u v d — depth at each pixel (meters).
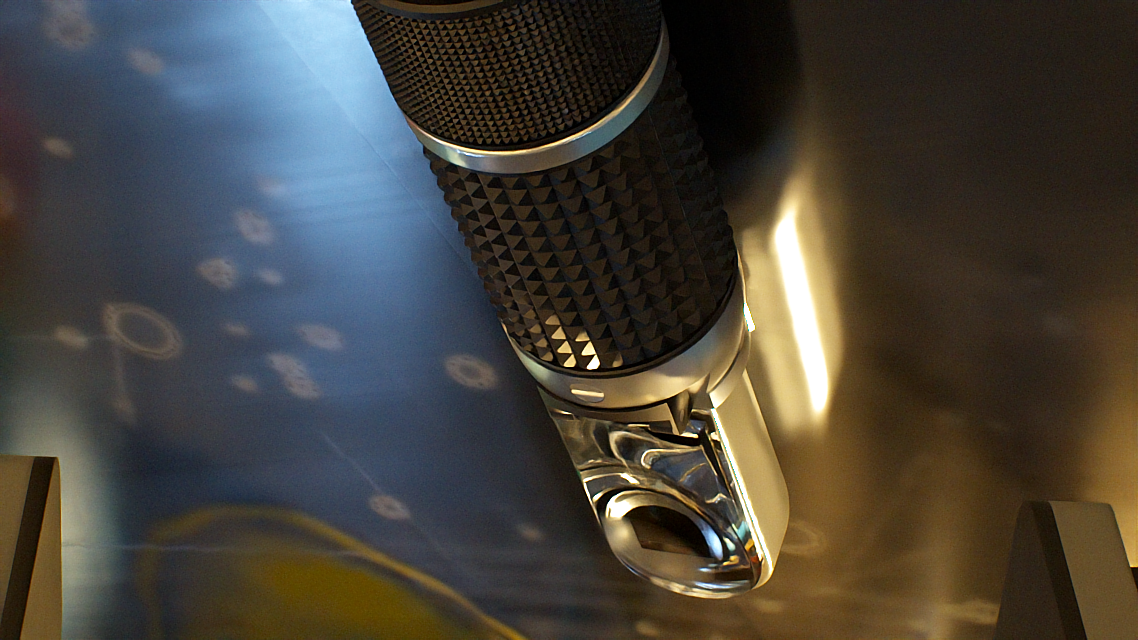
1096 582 0.244
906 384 0.403
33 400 0.474
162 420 0.467
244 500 0.479
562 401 0.377
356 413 0.449
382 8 0.319
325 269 0.422
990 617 0.441
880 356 0.399
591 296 0.356
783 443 0.422
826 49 0.356
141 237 0.429
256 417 0.458
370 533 0.475
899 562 0.437
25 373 0.469
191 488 0.481
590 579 0.466
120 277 0.439
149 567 0.505
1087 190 0.361
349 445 0.457
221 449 0.469
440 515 0.465
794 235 0.385
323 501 0.472
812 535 0.438
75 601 0.524
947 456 0.413
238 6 0.382
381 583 0.486
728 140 0.374
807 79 0.361
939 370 0.398
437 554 0.474
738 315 0.375
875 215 0.377
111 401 0.467
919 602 0.444
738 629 0.465
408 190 0.402
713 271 0.366
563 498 0.450
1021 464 0.409
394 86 0.335
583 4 0.320
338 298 0.427
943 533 0.428
